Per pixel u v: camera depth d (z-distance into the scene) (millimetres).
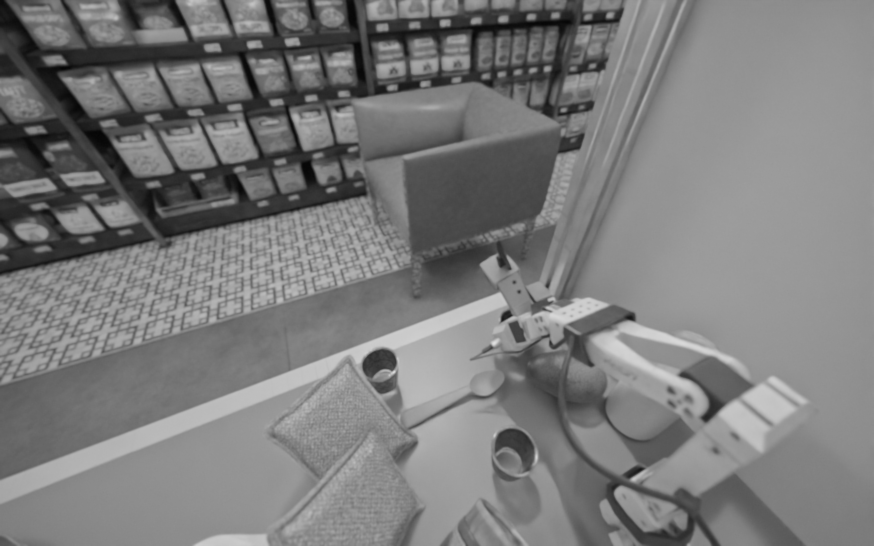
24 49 1286
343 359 367
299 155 1885
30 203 1544
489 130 1477
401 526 314
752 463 357
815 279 265
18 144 1438
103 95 1420
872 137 218
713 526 345
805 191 255
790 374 300
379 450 337
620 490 286
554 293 529
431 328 531
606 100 343
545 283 544
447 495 365
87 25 1270
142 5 1361
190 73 1487
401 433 382
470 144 1153
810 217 257
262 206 1986
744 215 296
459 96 1637
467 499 362
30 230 1625
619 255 436
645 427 374
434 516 351
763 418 176
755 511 354
